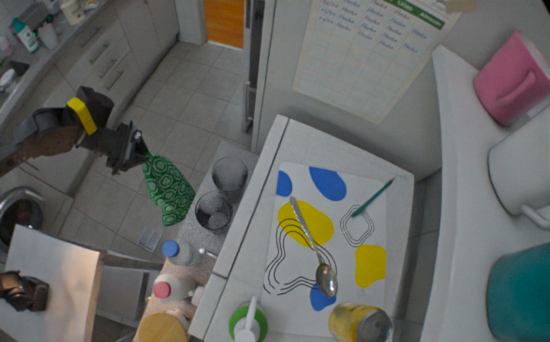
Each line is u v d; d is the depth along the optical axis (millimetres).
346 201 434
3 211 960
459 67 215
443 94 208
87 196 1645
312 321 364
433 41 251
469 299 128
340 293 379
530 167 113
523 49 115
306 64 408
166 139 1813
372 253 402
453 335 120
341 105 460
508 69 143
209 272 646
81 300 627
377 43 305
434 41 250
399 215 430
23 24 808
